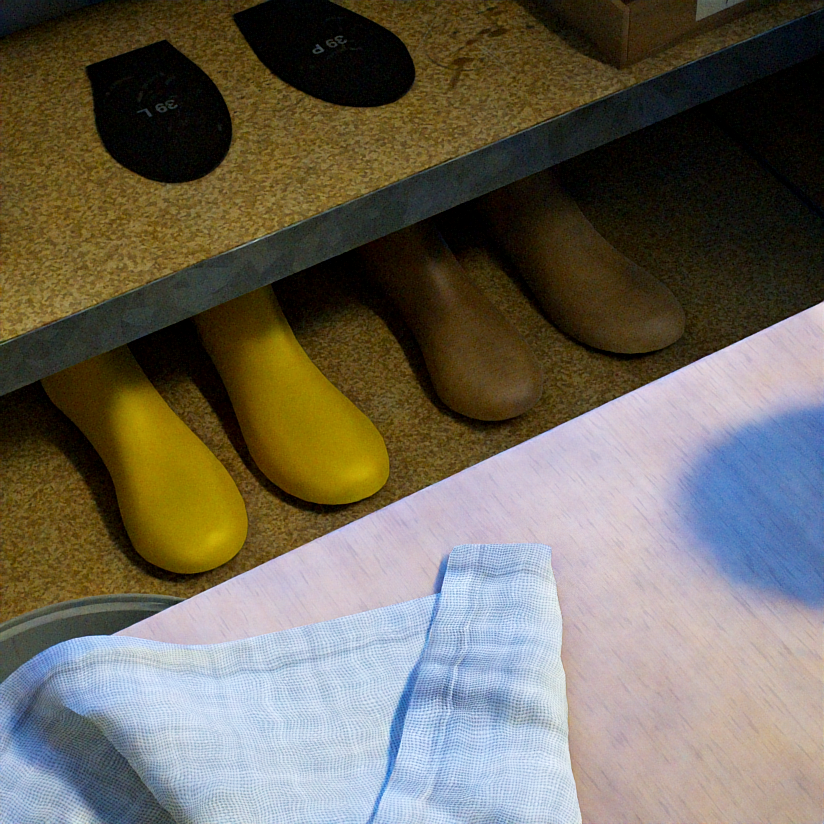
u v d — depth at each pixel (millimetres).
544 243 1691
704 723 490
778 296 1712
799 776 479
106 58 1438
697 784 478
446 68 1418
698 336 1683
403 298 1676
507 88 1401
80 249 1300
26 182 1347
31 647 1214
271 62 1424
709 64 1427
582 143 1410
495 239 1753
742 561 524
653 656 504
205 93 1402
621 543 529
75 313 1261
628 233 1772
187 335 1701
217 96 1399
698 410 561
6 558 1541
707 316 1698
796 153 1839
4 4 1456
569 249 1681
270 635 510
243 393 1598
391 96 1393
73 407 1600
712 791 477
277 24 1454
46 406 1649
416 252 1646
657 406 562
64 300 1268
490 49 1432
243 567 1528
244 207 1324
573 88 1399
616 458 549
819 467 545
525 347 1630
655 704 494
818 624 509
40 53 1444
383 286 1702
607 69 1412
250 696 496
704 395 564
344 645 507
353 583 522
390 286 1690
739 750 484
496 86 1403
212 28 1458
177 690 489
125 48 1445
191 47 1444
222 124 1378
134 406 1551
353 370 1667
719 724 490
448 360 1620
